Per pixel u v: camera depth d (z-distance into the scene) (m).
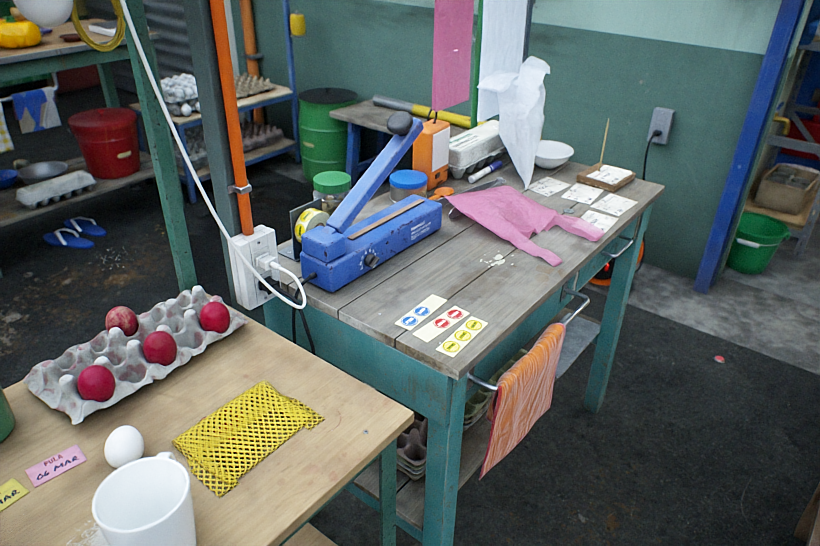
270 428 0.810
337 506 1.586
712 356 2.133
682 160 2.395
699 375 2.047
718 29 2.140
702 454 1.756
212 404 0.849
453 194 1.457
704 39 2.179
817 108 2.960
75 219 2.893
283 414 0.832
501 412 1.010
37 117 2.383
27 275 2.500
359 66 3.223
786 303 2.420
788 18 1.934
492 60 1.457
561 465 1.713
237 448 0.778
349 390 0.878
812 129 3.070
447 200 1.397
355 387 0.883
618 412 1.893
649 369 2.068
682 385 2.003
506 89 1.425
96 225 2.847
